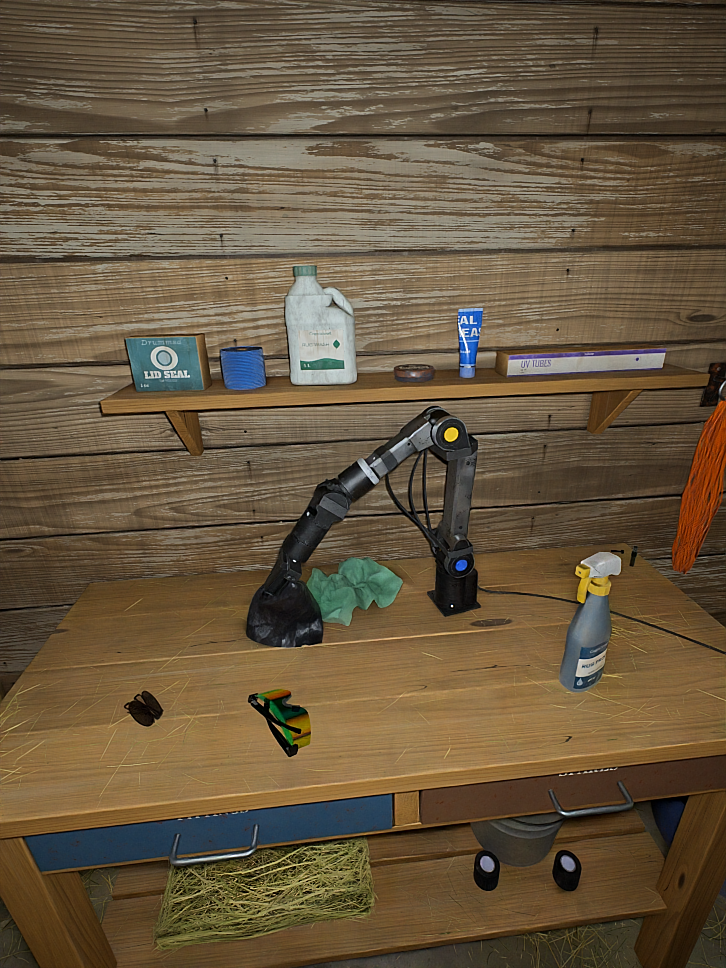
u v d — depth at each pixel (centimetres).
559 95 87.8
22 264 89.7
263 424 105.9
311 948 98.0
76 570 115.1
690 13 85.1
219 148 85.8
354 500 115.5
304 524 88.6
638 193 95.7
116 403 84.5
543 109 88.4
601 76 87.3
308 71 82.7
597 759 72.1
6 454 102.8
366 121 86.4
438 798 76.5
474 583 102.8
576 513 123.3
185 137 86.4
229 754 72.9
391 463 87.4
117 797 67.2
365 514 117.5
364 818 76.5
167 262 91.9
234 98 83.2
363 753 72.4
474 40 83.4
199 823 73.0
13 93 79.9
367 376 99.5
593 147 91.8
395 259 95.7
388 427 109.1
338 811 75.2
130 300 93.8
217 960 96.6
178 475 108.6
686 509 118.5
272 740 75.0
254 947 98.4
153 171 86.2
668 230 99.0
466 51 83.9
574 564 118.7
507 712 78.8
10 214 86.5
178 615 103.9
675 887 99.9
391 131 87.3
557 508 122.1
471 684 84.5
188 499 111.1
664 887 103.4
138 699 83.1
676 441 118.2
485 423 111.2
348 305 88.7
